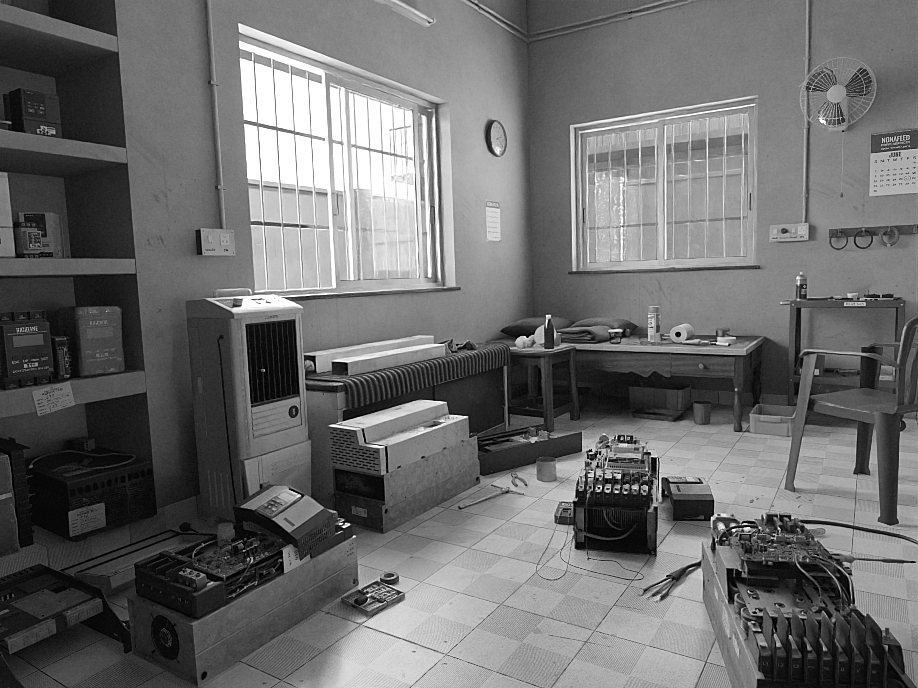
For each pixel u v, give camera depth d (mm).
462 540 2477
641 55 4824
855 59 3859
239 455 2498
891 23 3983
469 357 3733
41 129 2284
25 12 2180
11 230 2205
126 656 1766
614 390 5212
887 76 4024
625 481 2419
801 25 4246
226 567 1763
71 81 2657
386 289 4017
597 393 5294
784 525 1823
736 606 1536
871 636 1327
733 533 1819
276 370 2637
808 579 1558
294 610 1898
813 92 4250
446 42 4318
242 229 2967
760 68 4404
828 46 4177
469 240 4636
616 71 4937
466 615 1928
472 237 4670
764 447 3603
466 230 4598
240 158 2945
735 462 3346
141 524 2582
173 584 1663
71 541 2353
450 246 4485
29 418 2682
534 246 5468
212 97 2797
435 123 4410
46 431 2740
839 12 4124
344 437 2631
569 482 3119
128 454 2616
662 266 5006
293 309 2678
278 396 2647
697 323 4813
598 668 1647
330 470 2909
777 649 1337
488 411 3995
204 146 2785
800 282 4115
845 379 3916
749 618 1452
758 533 1707
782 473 3142
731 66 4501
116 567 2310
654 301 4969
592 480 2481
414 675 1644
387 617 1931
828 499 2772
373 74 3719
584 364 4451
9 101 2272
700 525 2542
